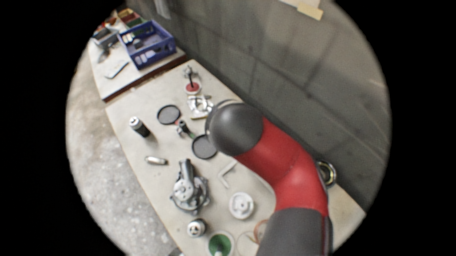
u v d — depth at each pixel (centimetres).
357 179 43.7
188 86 70.8
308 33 31.5
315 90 39.4
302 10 28.8
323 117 42.4
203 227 35.8
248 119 19.7
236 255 38.8
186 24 70.8
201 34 66.3
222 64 68.4
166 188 48.2
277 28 36.8
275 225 14.7
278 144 20.2
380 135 30.2
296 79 42.3
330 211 44.6
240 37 49.2
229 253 38.5
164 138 57.6
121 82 73.7
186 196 38.1
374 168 35.9
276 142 20.2
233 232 42.1
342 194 47.3
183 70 71.5
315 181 18.0
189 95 69.1
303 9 28.5
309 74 38.0
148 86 71.9
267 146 19.9
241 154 20.6
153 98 67.9
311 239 11.6
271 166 20.0
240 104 21.2
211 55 71.1
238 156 21.1
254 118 20.1
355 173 43.2
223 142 20.1
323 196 16.5
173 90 70.6
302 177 18.8
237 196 46.5
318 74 35.9
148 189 47.7
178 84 72.7
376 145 32.4
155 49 83.3
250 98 67.3
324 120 42.7
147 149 55.1
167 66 83.4
